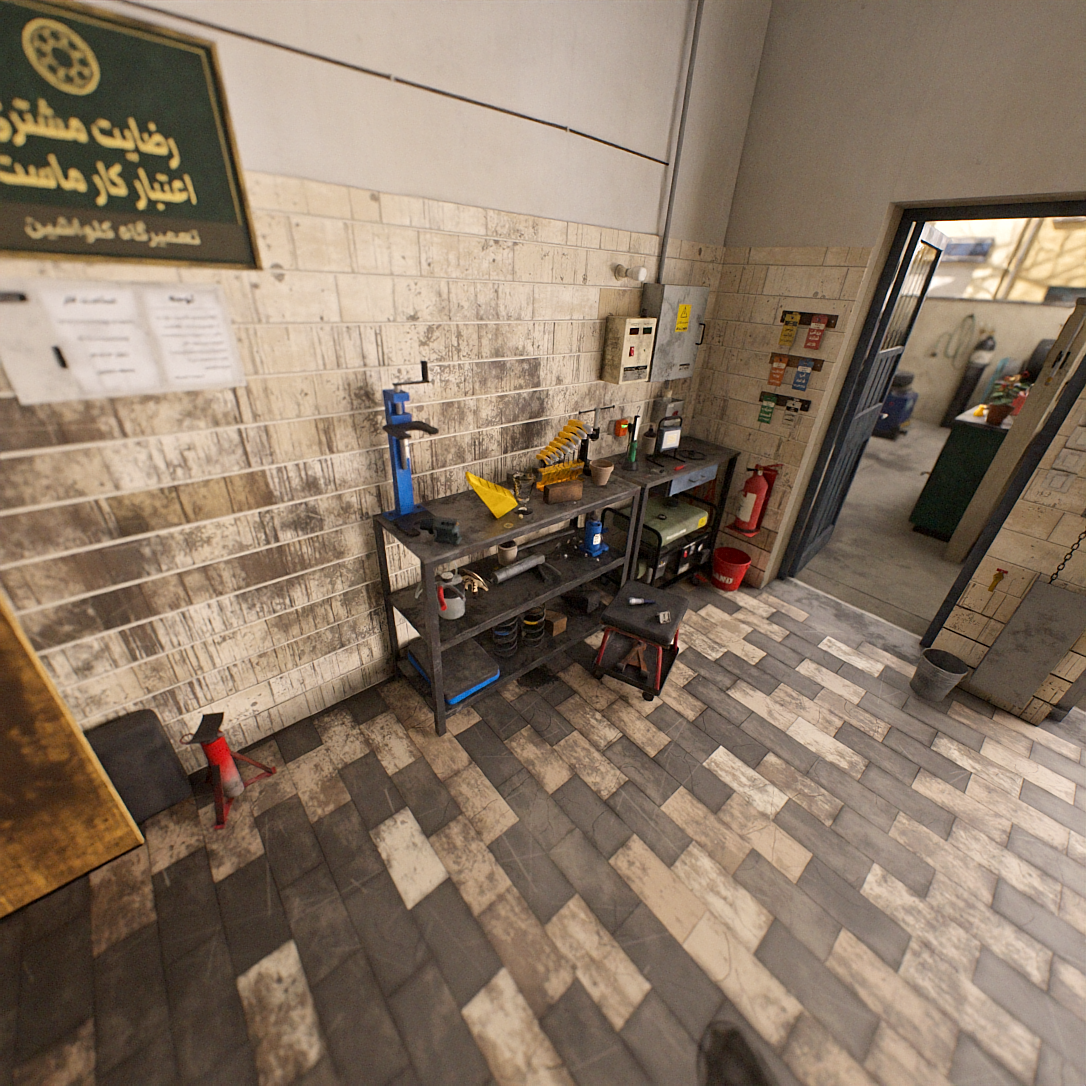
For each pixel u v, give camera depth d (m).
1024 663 2.086
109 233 1.111
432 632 1.716
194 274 1.241
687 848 1.646
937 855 1.669
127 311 1.182
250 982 1.281
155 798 1.613
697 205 2.390
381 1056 1.174
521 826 1.682
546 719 2.096
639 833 1.682
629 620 2.066
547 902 1.482
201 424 1.379
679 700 2.232
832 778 1.914
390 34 1.324
